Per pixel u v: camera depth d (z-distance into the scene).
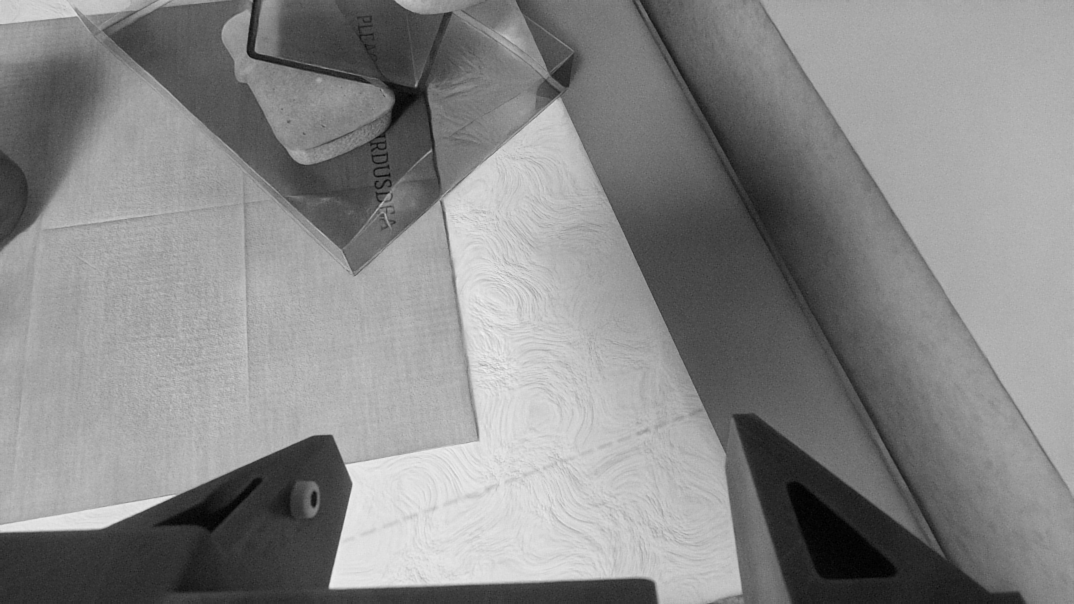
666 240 0.373
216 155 0.374
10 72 0.389
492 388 0.335
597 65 0.419
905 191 0.304
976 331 0.289
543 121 0.400
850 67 0.313
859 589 0.096
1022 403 0.277
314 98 0.352
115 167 0.368
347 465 0.317
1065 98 0.223
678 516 0.316
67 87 0.386
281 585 0.105
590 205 0.379
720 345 0.351
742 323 0.356
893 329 0.357
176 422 0.316
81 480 0.304
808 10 0.328
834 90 0.328
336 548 0.129
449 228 0.368
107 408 0.317
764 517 0.108
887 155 0.308
